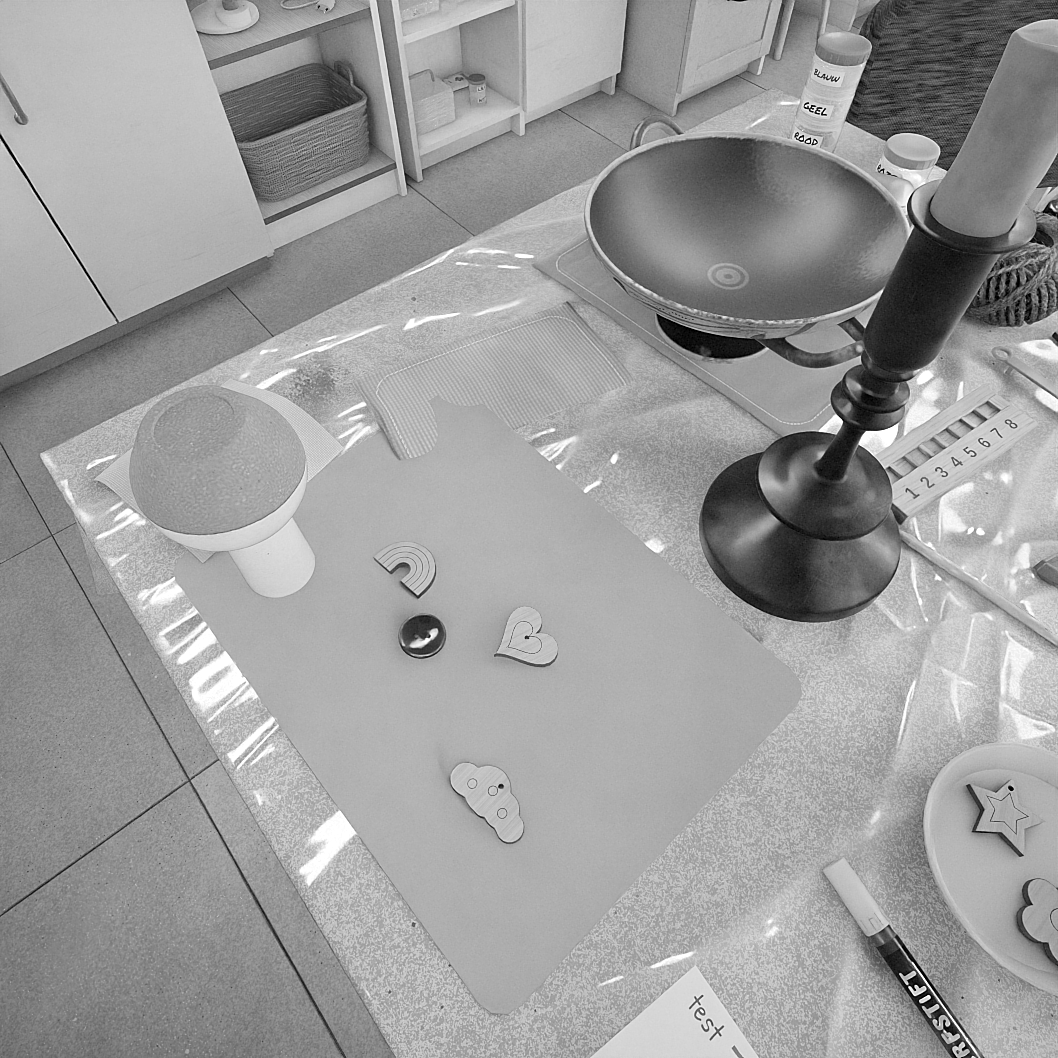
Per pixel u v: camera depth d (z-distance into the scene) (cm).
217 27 151.0
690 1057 32.9
